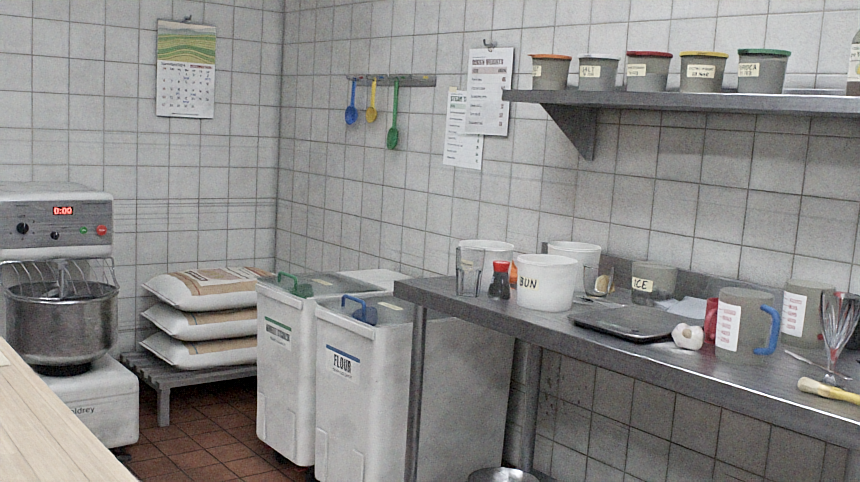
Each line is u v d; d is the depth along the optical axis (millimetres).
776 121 2206
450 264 3271
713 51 2340
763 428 2275
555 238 2839
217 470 3204
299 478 3185
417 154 3399
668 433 2519
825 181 2111
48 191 3173
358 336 2654
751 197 2273
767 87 2001
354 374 2685
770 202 2230
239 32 4063
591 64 2682
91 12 3629
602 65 2648
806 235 2157
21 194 3071
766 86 2001
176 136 3955
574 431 2812
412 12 3382
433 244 3347
